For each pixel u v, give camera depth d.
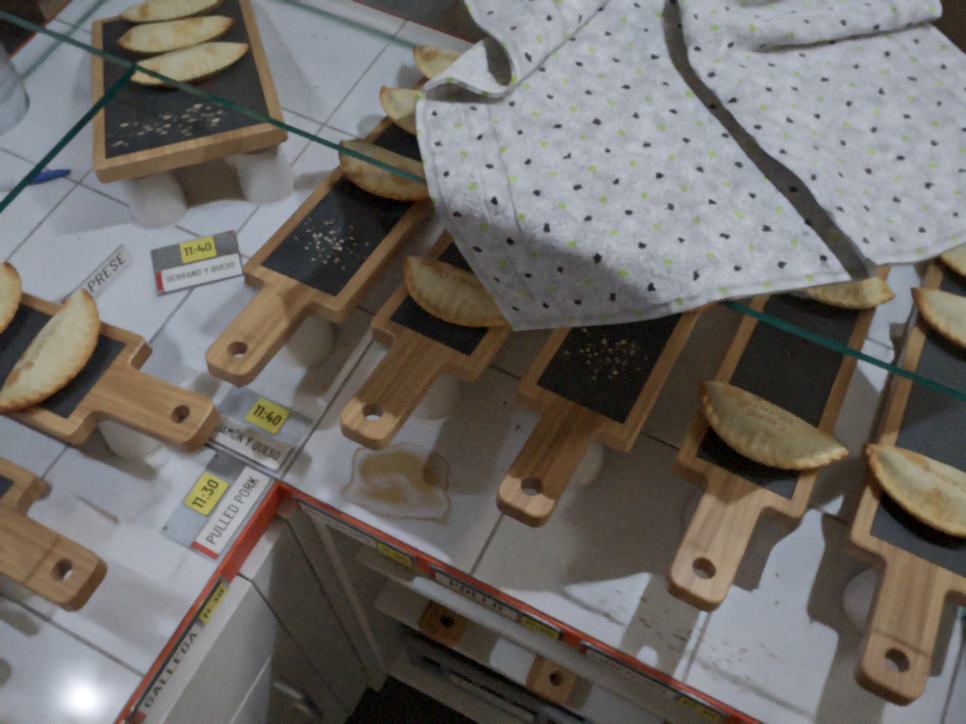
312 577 1.048
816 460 0.773
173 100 1.015
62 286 0.992
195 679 0.852
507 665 1.214
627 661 0.799
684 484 0.877
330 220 0.935
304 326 0.892
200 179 1.064
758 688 0.786
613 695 1.195
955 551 0.751
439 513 0.865
